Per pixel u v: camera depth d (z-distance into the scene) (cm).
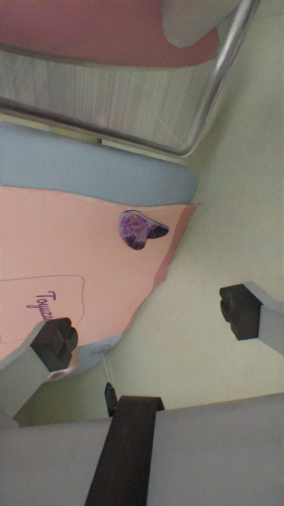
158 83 14.3
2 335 28.5
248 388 21.3
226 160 22.0
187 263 30.2
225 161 22.1
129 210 19.5
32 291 23.5
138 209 20.4
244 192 20.2
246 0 12.5
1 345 30.7
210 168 24.3
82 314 34.0
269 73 16.8
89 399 73.9
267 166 17.8
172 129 17.5
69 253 21.2
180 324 33.1
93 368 82.9
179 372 34.4
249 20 12.6
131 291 34.9
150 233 23.3
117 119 15.1
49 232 18.0
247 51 18.5
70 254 21.4
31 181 14.0
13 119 63.2
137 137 16.8
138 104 14.9
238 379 22.5
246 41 18.5
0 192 13.5
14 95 11.7
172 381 36.9
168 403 39.0
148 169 17.3
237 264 21.7
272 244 17.9
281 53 15.8
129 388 63.7
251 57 18.2
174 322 34.9
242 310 6.1
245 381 21.6
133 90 14.0
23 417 55.3
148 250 27.0
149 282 34.8
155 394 44.7
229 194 22.0
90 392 75.8
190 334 30.7
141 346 50.7
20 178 13.5
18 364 6.2
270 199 17.8
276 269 17.7
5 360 6.1
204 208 25.9
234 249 21.9
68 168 14.4
